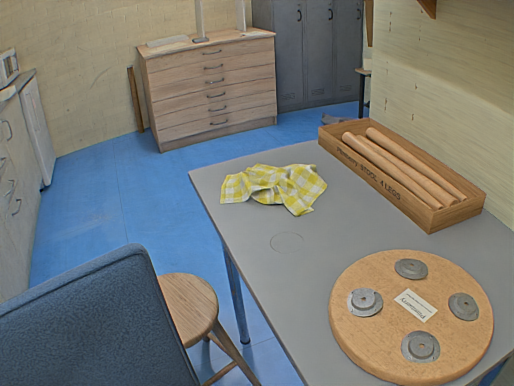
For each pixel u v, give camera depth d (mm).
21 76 2180
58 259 1909
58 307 516
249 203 927
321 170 1040
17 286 1447
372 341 589
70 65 2547
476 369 561
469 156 902
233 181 994
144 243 1994
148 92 2593
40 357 527
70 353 566
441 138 975
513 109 716
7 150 1644
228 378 1385
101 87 2818
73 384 596
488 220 864
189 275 1161
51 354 540
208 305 1070
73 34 2391
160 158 2752
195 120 2770
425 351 559
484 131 824
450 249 787
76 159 2889
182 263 1869
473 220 864
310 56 3081
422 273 690
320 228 848
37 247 1997
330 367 585
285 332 639
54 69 2488
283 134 2971
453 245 796
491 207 887
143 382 688
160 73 2409
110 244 1996
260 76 2773
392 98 1102
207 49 2455
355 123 1176
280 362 1440
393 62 1030
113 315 582
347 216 879
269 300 694
